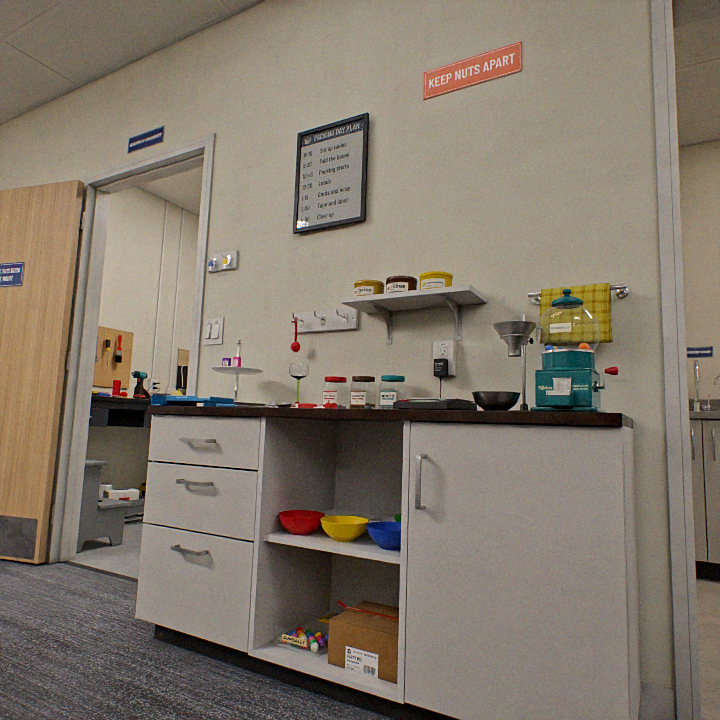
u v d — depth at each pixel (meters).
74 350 2.894
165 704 1.424
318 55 2.276
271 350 2.202
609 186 1.625
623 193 1.603
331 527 1.518
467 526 1.288
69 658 1.675
